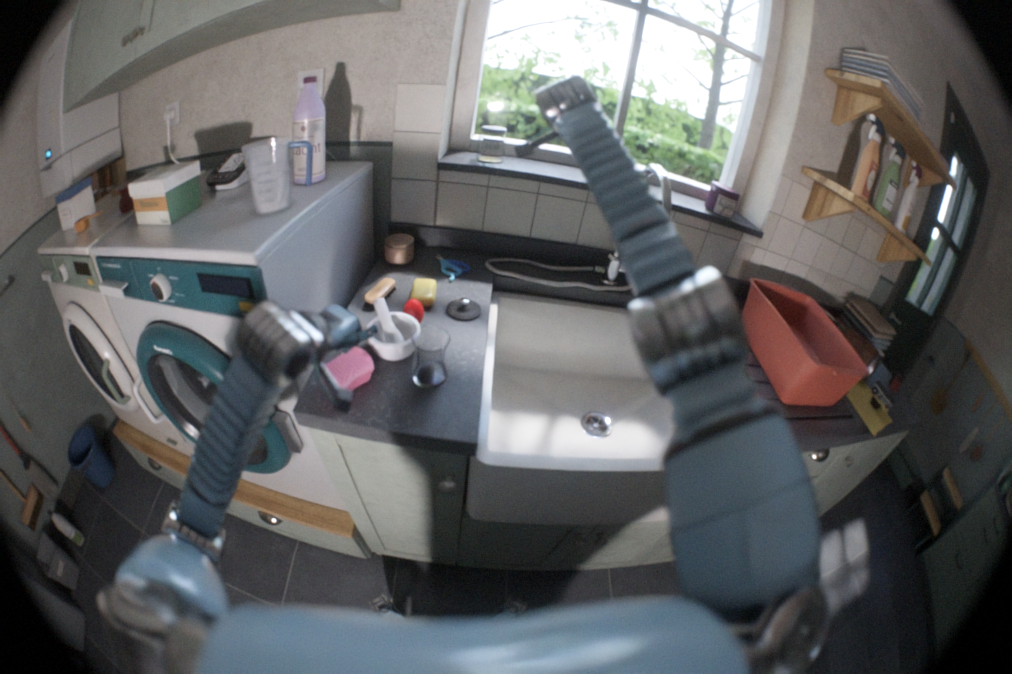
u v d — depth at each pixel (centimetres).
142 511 82.2
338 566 101.8
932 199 68.1
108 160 62.9
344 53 68.3
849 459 70.0
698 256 102.1
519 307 95.7
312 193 61.2
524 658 10.6
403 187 91.9
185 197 49.1
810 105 66.8
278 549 99.3
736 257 100.9
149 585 9.9
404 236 92.0
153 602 8.4
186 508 26.2
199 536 26.6
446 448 54.9
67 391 70.9
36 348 48.8
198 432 69.4
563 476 58.0
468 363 67.4
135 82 52.9
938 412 119.8
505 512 68.1
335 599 90.9
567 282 94.0
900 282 97.5
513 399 98.1
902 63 39.9
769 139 85.8
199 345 50.1
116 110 56.2
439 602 99.3
